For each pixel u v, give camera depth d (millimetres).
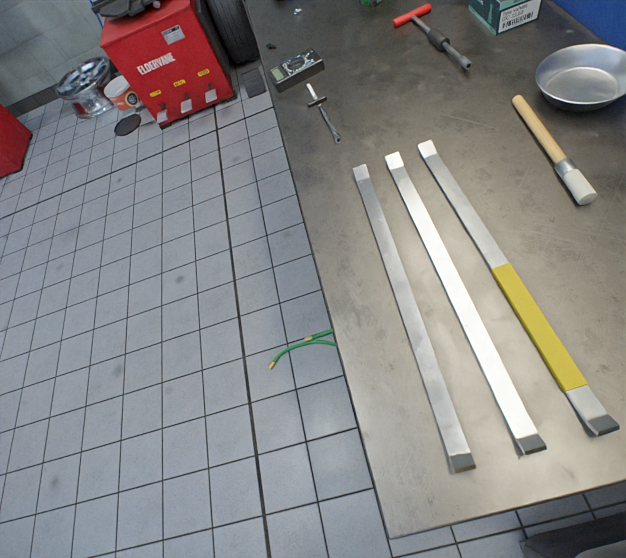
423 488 436
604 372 441
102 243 2187
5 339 2030
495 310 510
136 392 1647
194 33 2125
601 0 658
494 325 501
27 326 2031
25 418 1744
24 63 3009
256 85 2463
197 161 2305
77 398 1718
